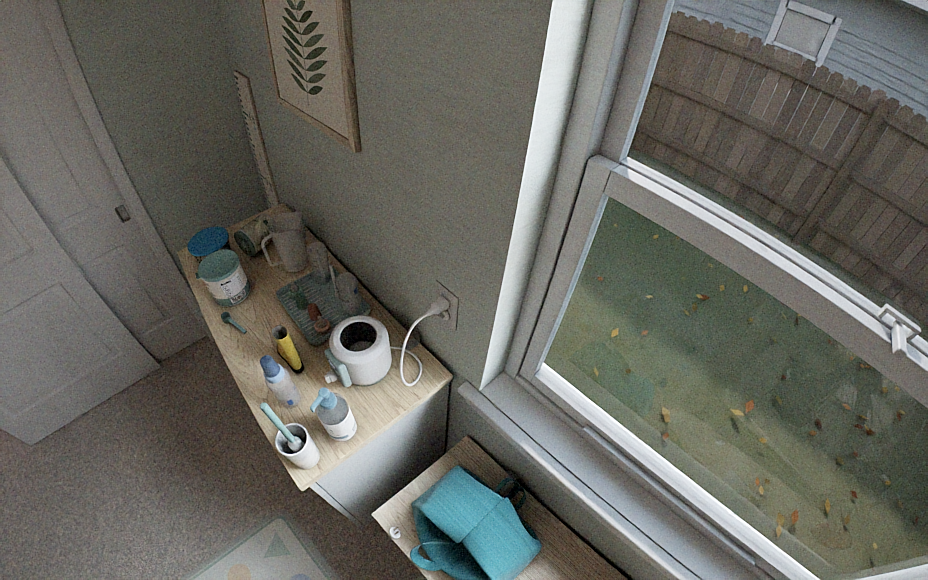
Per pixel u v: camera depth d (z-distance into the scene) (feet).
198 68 3.912
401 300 3.317
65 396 4.514
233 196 5.310
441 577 2.673
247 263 3.879
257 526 4.293
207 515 4.280
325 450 2.568
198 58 3.839
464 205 2.022
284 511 4.513
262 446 5.159
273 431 2.620
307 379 2.976
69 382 4.513
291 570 3.953
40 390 4.129
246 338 3.197
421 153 2.079
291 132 3.477
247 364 3.009
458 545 2.814
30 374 3.918
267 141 4.261
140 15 3.063
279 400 2.811
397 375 3.083
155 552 3.751
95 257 4.207
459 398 3.445
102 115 3.343
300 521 4.457
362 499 3.555
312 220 4.235
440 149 1.941
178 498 4.359
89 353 4.611
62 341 4.177
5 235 3.039
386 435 2.983
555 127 1.581
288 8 2.316
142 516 4.050
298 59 2.564
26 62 2.512
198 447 4.969
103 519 3.862
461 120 1.723
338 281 3.762
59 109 3.020
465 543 2.599
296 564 4.019
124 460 4.563
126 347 5.099
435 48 1.602
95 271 4.295
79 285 4.081
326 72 2.344
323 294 3.624
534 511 3.124
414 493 3.192
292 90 2.905
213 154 4.716
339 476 2.800
